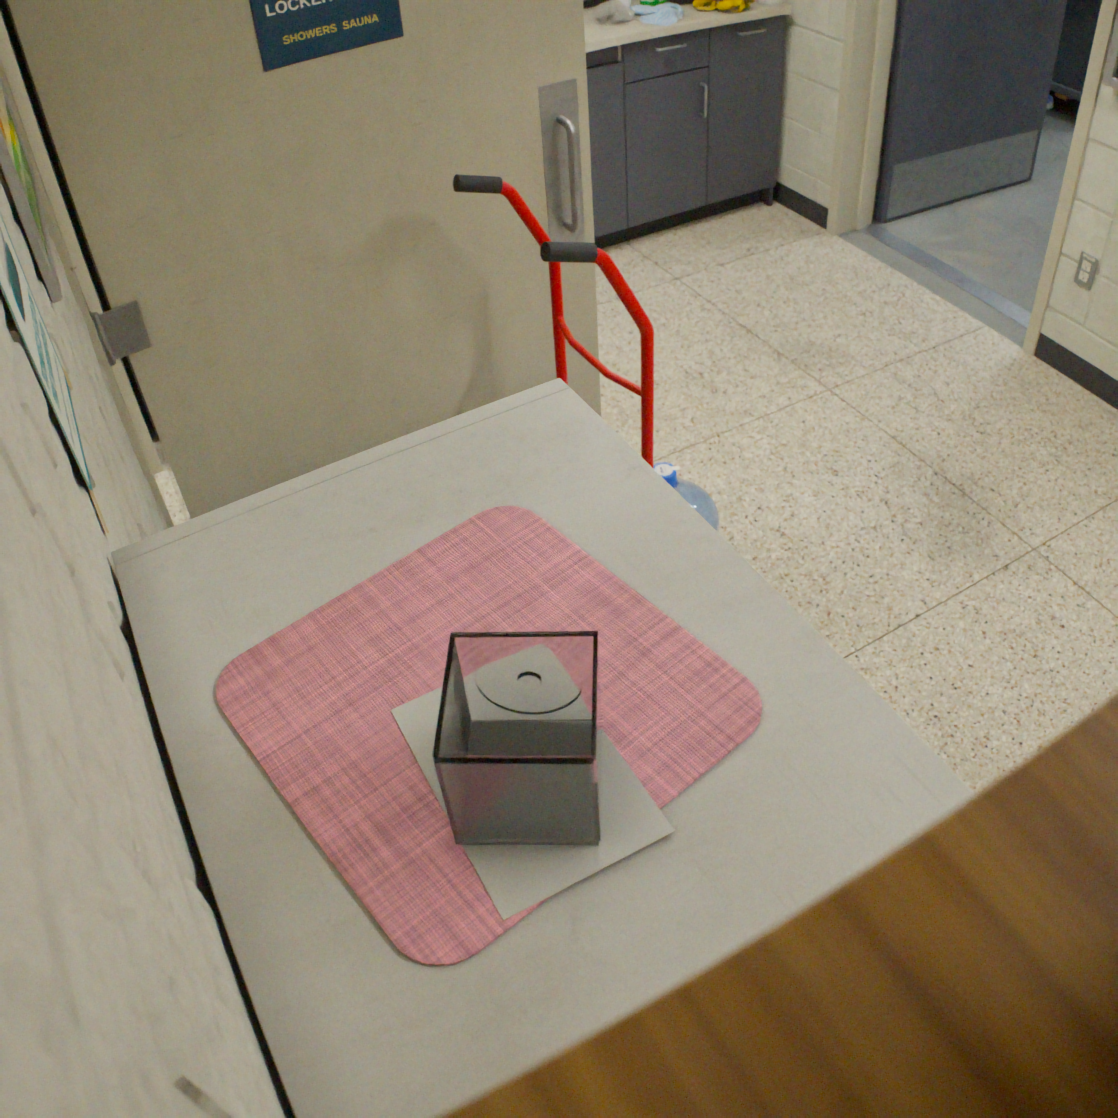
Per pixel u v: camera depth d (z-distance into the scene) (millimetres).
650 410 1819
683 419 3177
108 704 475
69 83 1457
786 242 4028
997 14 3693
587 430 753
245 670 600
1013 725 2241
